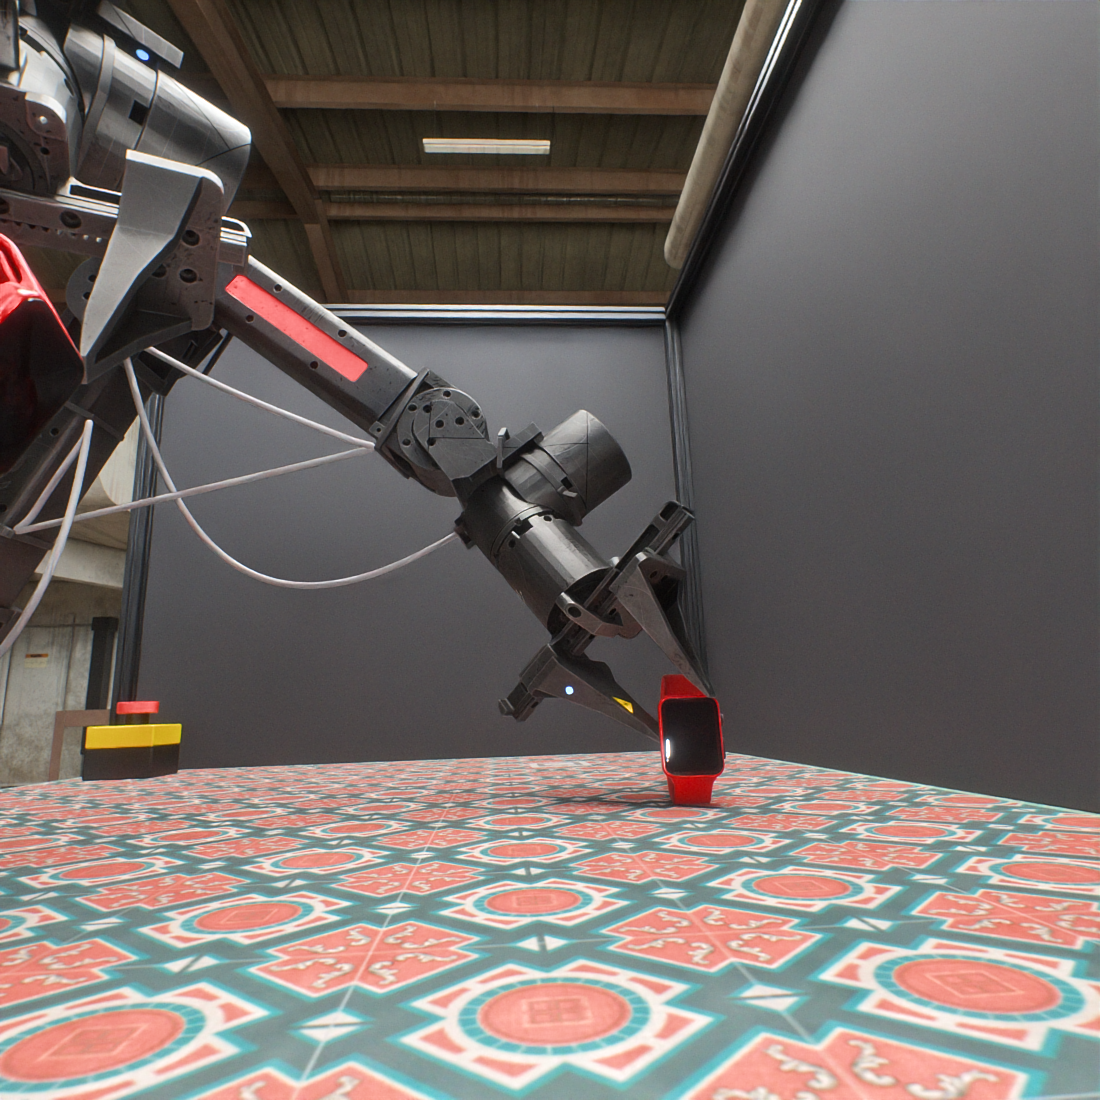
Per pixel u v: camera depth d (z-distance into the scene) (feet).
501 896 0.707
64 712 7.420
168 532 3.065
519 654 3.052
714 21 21.037
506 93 23.441
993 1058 0.357
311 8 20.256
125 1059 0.388
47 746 17.053
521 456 1.600
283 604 3.030
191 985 0.495
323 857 0.938
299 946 0.572
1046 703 1.166
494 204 30.397
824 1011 0.418
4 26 0.764
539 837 1.033
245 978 0.505
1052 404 1.144
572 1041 0.391
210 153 1.041
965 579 1.362
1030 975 0.462
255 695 2.939
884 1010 0.417
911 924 0.575
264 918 0.657
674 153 27.671
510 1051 0.382
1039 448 1.173
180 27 20.903
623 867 0.818
